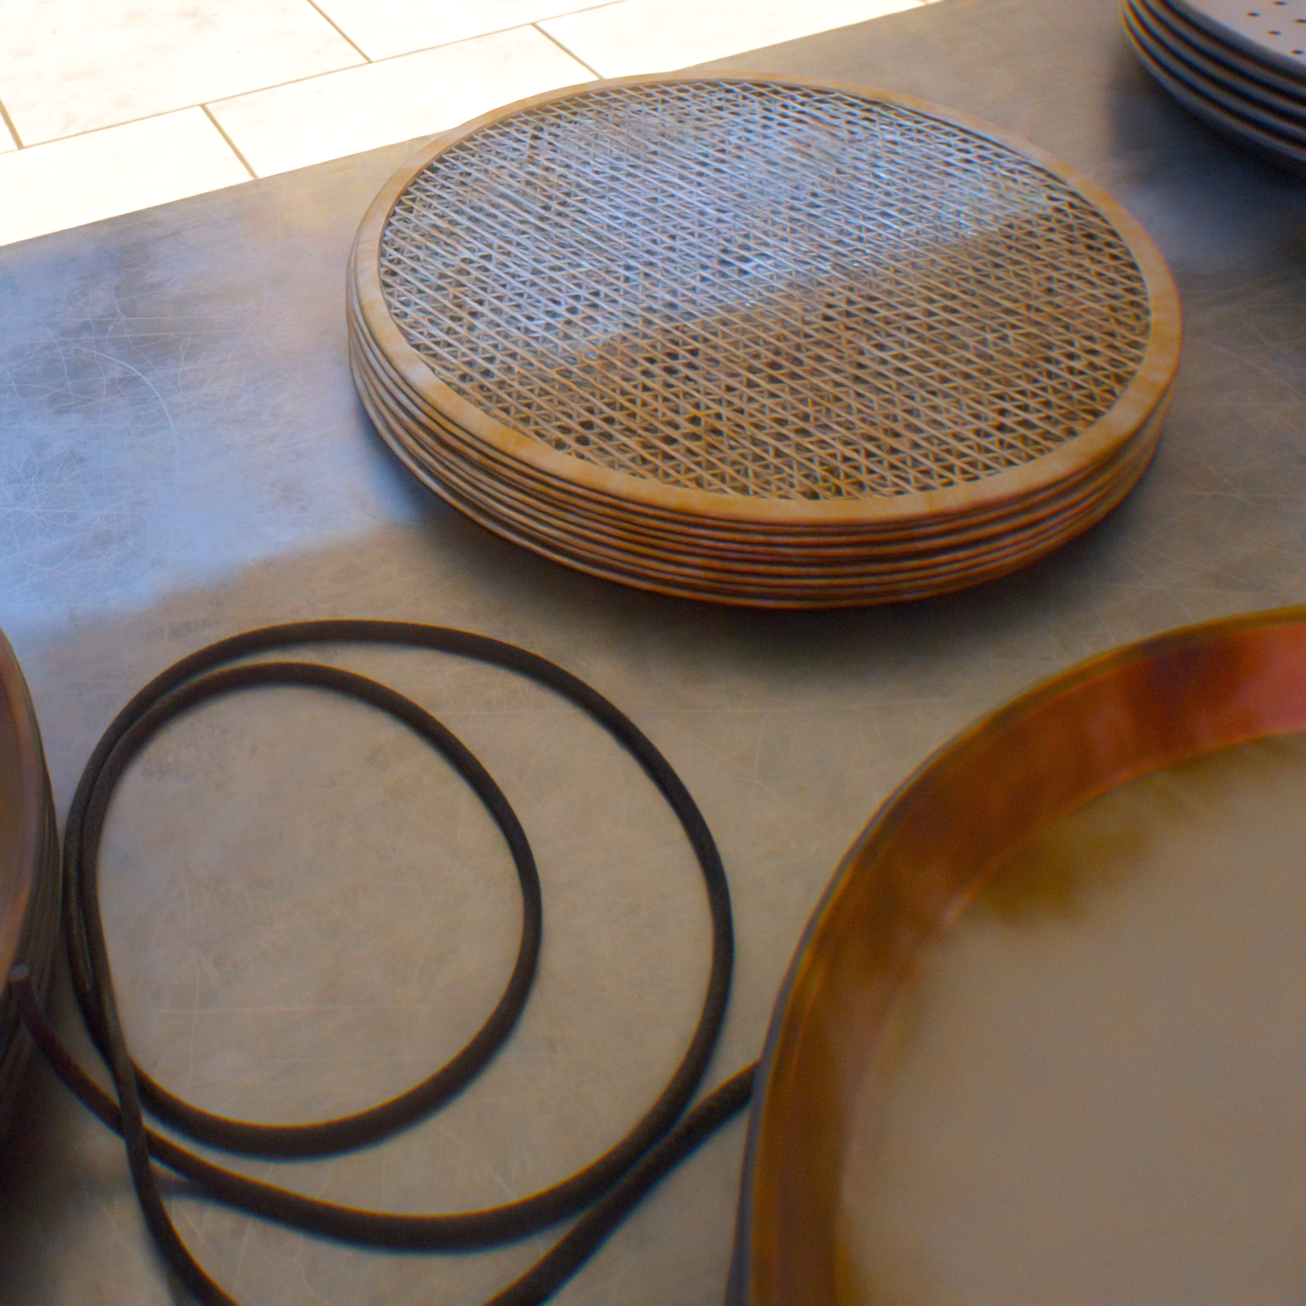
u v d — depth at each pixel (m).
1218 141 0.642
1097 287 0.520
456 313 0.534
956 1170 0.255
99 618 0.474
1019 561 0.454
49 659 0.462
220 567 0.487
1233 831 0.302
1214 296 0.558
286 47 1.505
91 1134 0.345
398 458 0.521
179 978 0.374
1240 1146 0.255
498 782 0.413
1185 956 0.282
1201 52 0.643
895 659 0.436
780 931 0.372
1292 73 0.598
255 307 0.602
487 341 0.519
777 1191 0.239
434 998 0.365
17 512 0.516
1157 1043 0.270
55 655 0.463
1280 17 0.656
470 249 0.588
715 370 0.495
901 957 0.282
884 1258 0.246
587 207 0.587
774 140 0.642
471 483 0.488
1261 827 0.302
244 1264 0.321
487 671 0.444
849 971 0.272
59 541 0.503
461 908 0.384
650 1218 0.322
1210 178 0.620
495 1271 0.316
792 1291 0.232
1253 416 0.505
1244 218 0.596
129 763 0.428
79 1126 0.347
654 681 0.436
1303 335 0.536
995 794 0.302
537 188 0.601
